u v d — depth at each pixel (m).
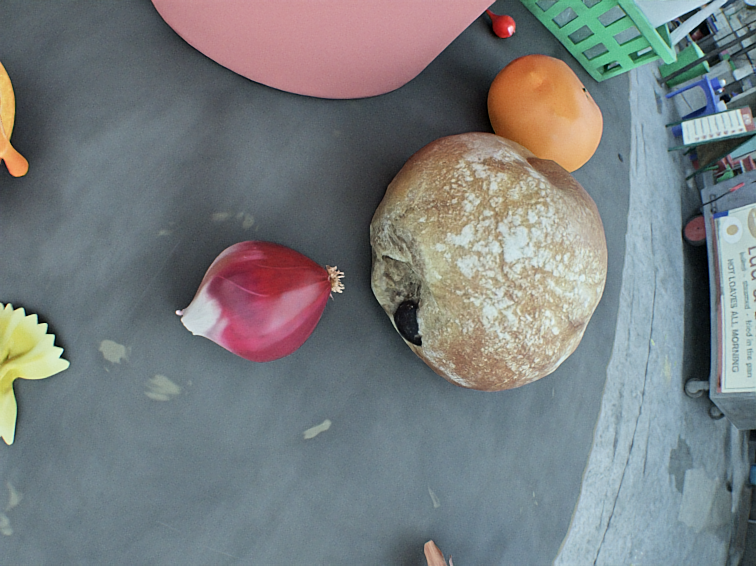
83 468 0.087
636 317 1.746
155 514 0.094
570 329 0.113
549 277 0.105
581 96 0.161
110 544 0.086
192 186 0.117
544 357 0.117
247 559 0.103
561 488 0.174
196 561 0.096
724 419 2.324
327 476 0.121
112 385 0.096
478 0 0.108
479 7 0.116
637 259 1.868
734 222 1.988
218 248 0.118
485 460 0.154
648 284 1.888
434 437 0.144
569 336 0.117
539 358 0.116
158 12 0.120
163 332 0.106
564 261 0.106
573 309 0.110
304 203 0.136
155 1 0.112
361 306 0.139
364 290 0.141
